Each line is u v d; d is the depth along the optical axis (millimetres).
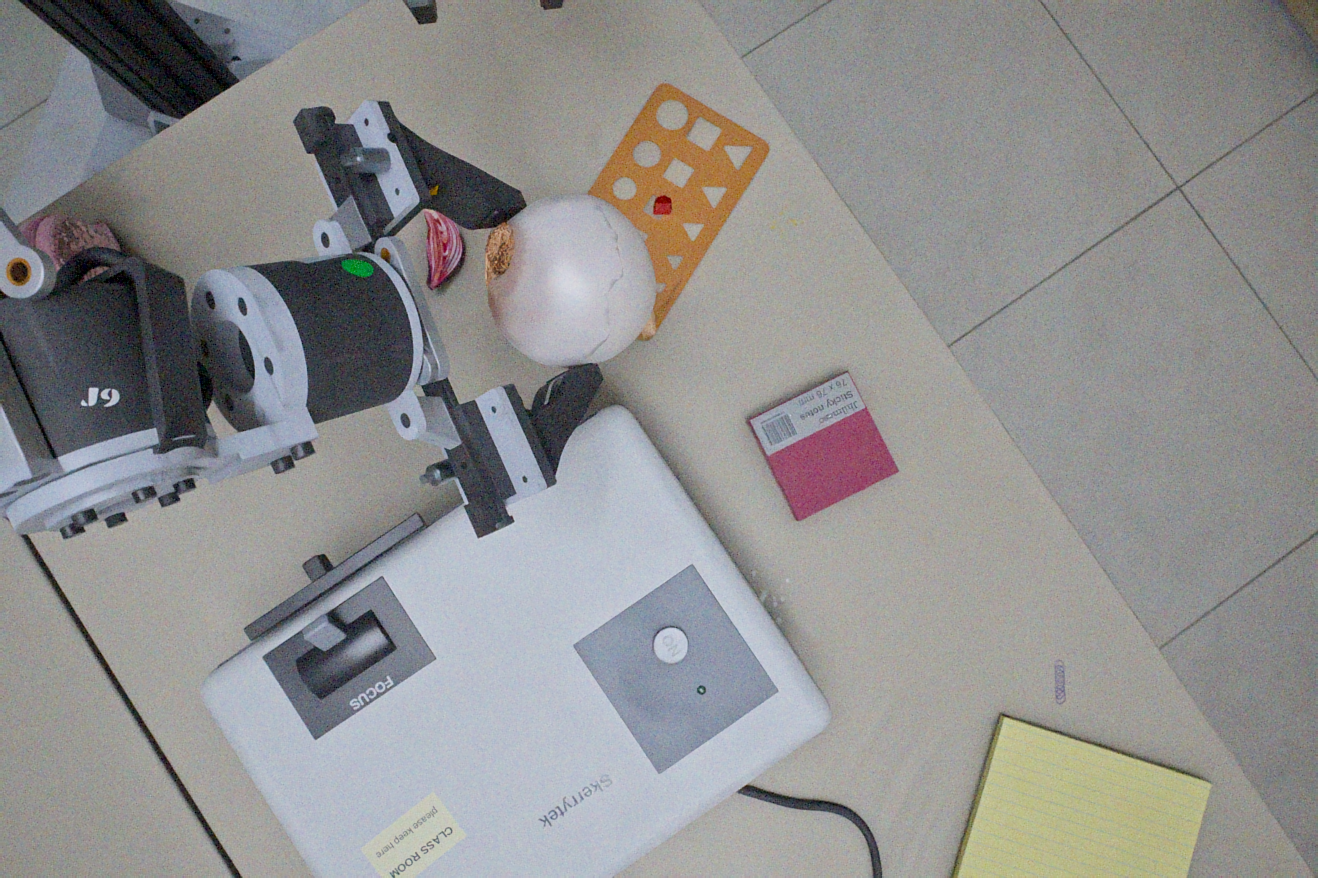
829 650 529
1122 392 1291
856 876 519
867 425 527
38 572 529
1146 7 1339
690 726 429
